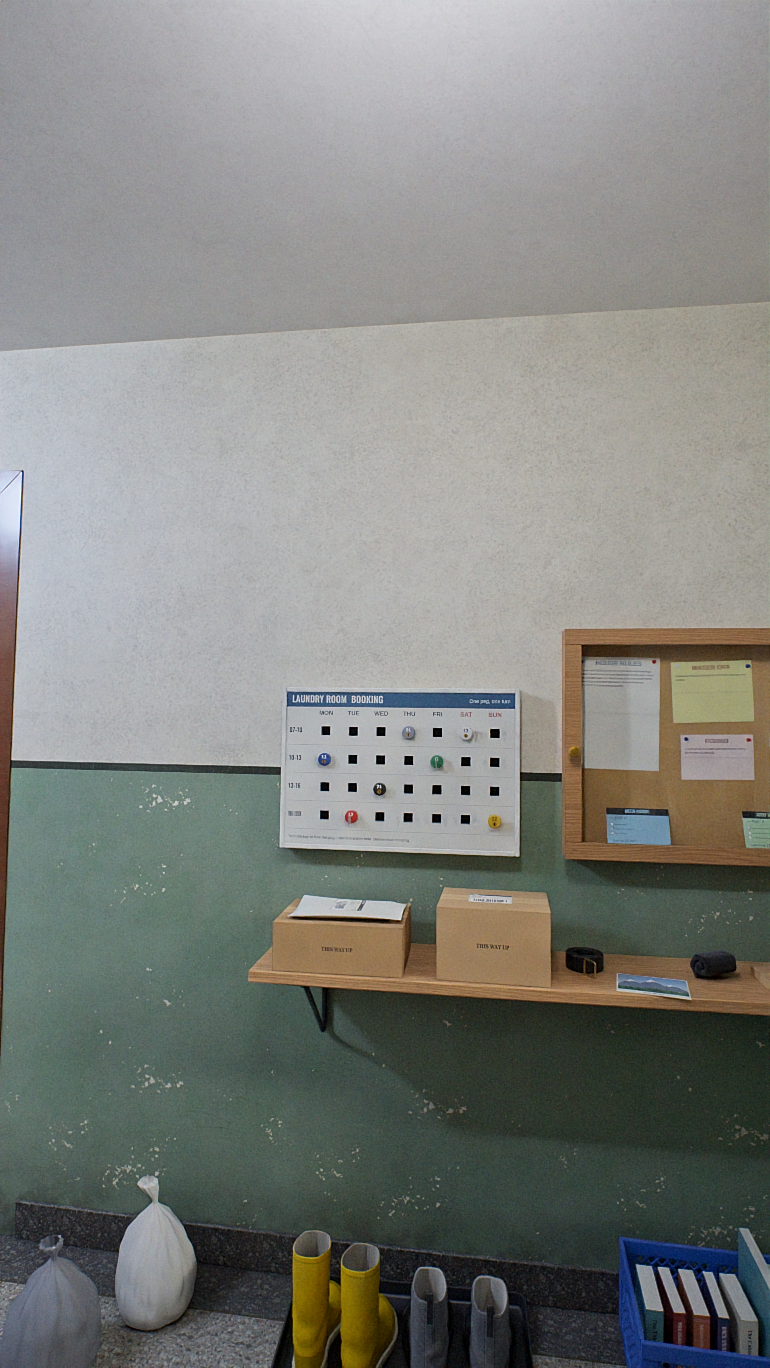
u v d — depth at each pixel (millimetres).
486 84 1193
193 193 1454
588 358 1856
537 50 1129
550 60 1146
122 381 2037
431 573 1882
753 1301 1514
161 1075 1908
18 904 1992
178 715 1957
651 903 1759
